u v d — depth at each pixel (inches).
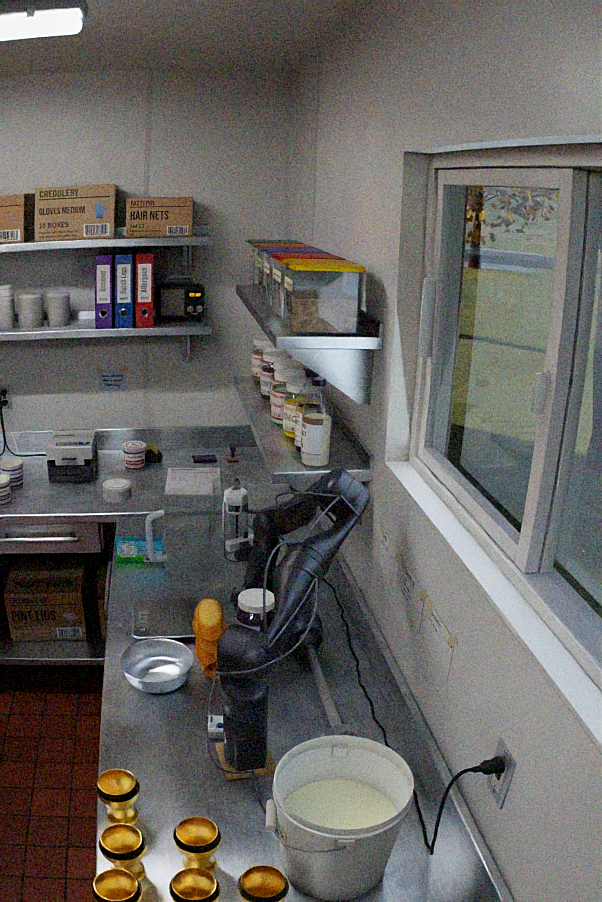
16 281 115.99
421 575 60.12
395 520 66.98
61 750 103.12
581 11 30.11
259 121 113.80
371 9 65.61
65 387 123.92
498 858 42.82
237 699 53.87
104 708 63.54
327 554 58.60
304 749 47.85
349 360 72.90
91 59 95.84
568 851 34.10
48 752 102.27
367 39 67.97
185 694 66.57
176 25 77.31
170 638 75.36
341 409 86.43
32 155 109.01
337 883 42.81
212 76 109.66
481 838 45.16
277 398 84.96
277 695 67.19
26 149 108.43
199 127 112.52
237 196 117.80
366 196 72.40
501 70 40.21
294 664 72.08
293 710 65.13
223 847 48.73
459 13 45.00
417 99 55.53
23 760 99.70
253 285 98.91
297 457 76.10
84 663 113.43
